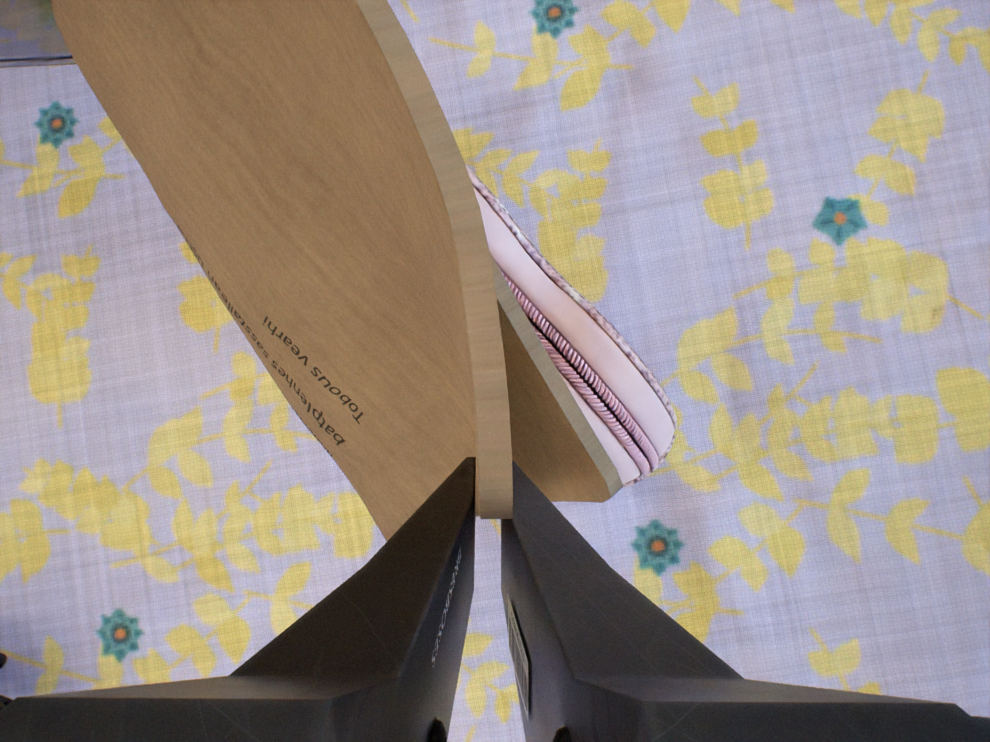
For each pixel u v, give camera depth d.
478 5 0.285
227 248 0.160
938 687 0.250
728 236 0.269
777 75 0.272
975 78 0.265
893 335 0.261
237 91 0.131
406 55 0.093
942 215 0.262
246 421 0.281
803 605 0.257
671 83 0.275
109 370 0.288
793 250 0.266
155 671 0.277
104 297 0.290
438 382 0.144
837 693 0.056
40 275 0.294
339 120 0.116
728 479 0.262
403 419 0.156
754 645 0.257
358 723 0.057
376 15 0.094
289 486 0.277
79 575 0.282
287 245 0.146
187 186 0.159
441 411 0.148
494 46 0.283
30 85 0.301
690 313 0.268
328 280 0.144
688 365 0.267
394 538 0.096
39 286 0.293
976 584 0.252
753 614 0.258
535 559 0.091
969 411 0.256
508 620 0.109
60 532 0.284
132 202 0.292
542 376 0.153
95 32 0.154
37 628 0.282
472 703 0.265
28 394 0.290
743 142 0.271
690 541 0.262
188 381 0.284
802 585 0.257
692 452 0.264
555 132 0.278
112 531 0.282
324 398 0.165
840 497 0.258
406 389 0.150
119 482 0.284
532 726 0.095
